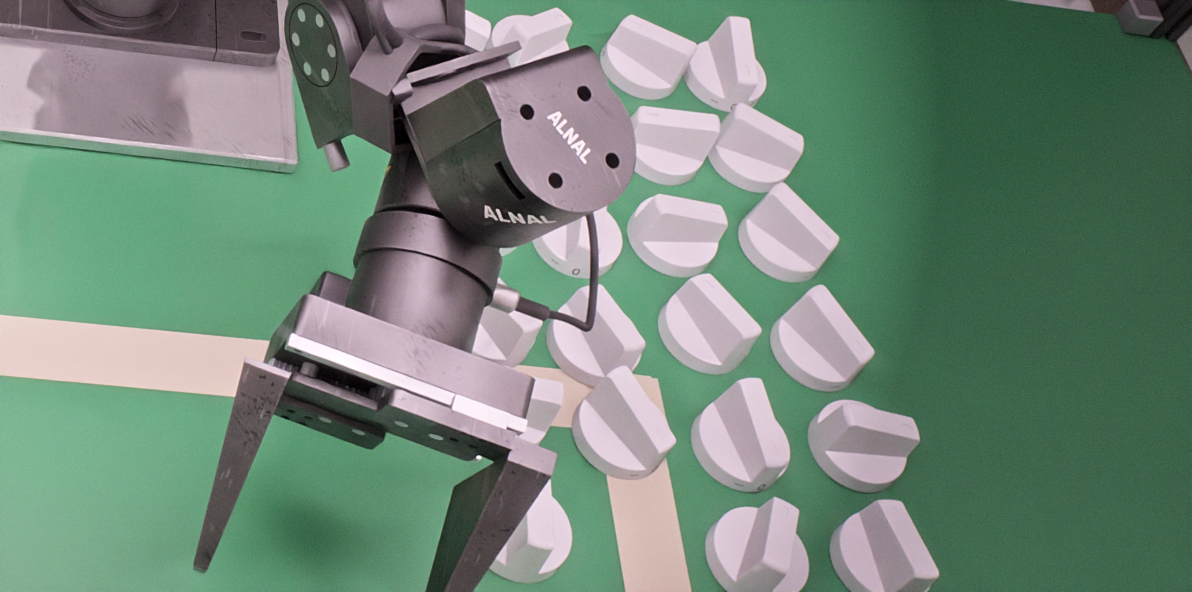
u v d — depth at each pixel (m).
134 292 0.898
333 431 0.740
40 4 0.980
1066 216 1.052
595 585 0.841
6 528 0.804
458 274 0.714
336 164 0.759
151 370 0.870
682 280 0.968
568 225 0.961
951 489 0.913
